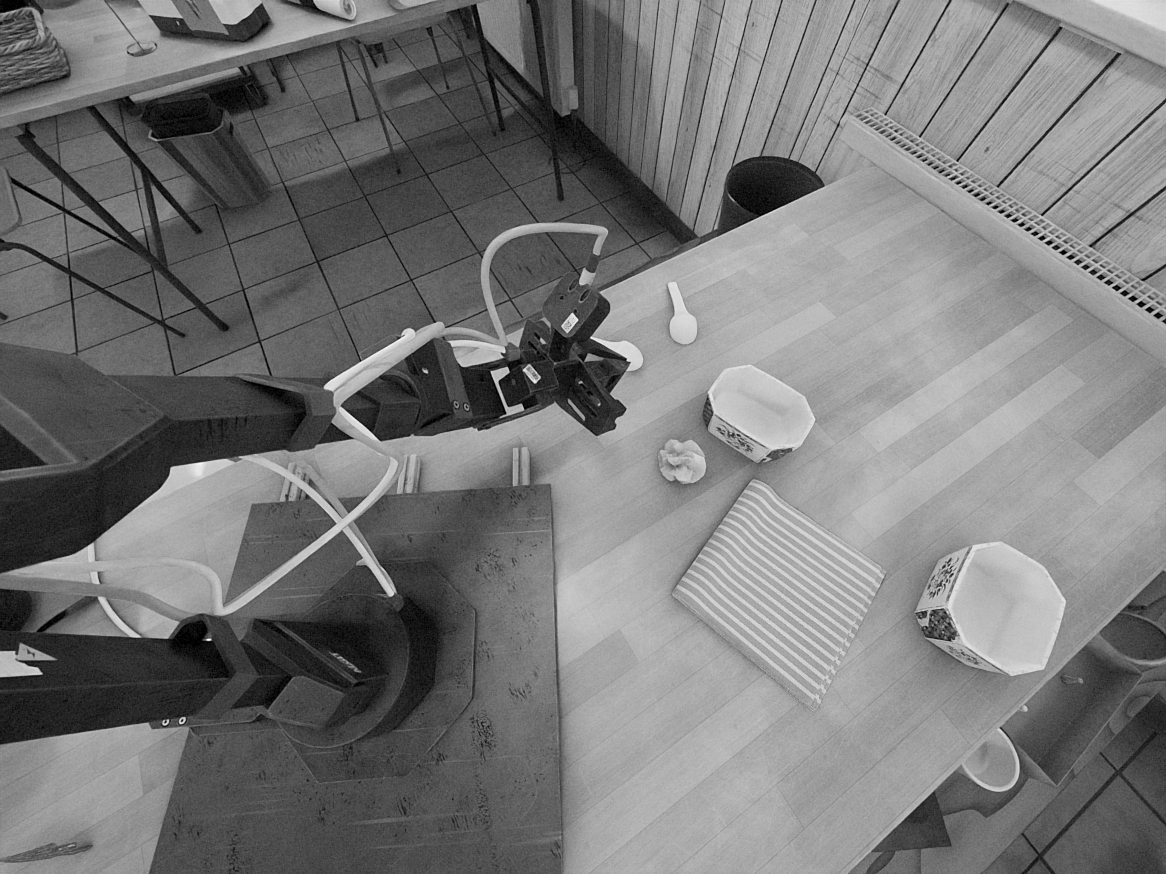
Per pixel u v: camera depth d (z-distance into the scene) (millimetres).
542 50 1408
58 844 410
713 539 521
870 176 829
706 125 1388
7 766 436
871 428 595
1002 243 791
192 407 162
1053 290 701
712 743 440
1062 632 483
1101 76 667
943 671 467
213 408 167
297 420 196
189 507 553
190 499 557
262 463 308
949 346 654
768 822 413
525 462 554
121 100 1966
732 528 521
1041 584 458
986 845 616
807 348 654
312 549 295
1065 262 732
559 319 368
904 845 614
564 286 366
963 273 718
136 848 408
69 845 399
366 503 316
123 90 996
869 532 533
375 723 358
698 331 670
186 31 1073
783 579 505
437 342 316
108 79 999
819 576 507
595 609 496
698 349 655
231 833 392
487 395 358
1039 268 762
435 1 1157
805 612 490
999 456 575
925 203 794
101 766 436
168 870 381
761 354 650
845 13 917
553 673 445
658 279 717
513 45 2057
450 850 385
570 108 1909
